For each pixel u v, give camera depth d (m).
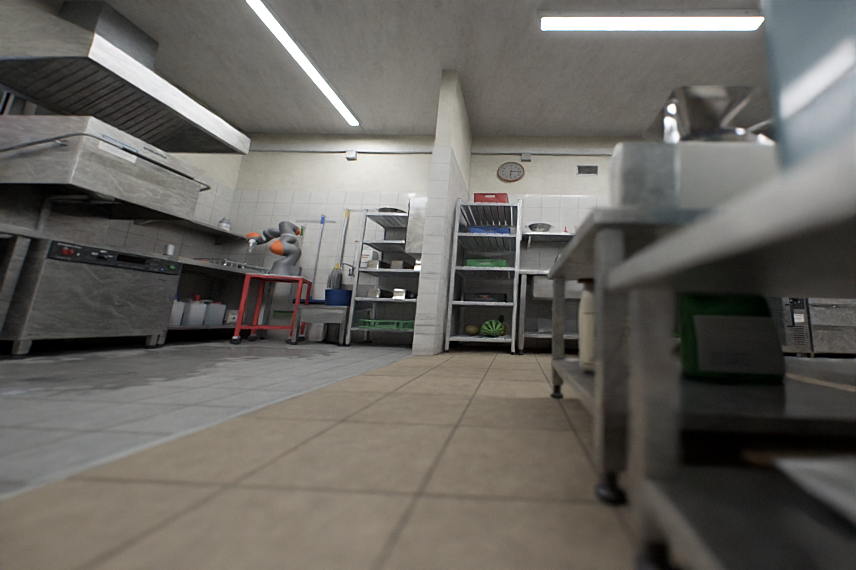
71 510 0.399
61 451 0.561
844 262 0.197
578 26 2.057
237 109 3.096
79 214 2.130
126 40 2.159
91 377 1.168
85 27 2.006
